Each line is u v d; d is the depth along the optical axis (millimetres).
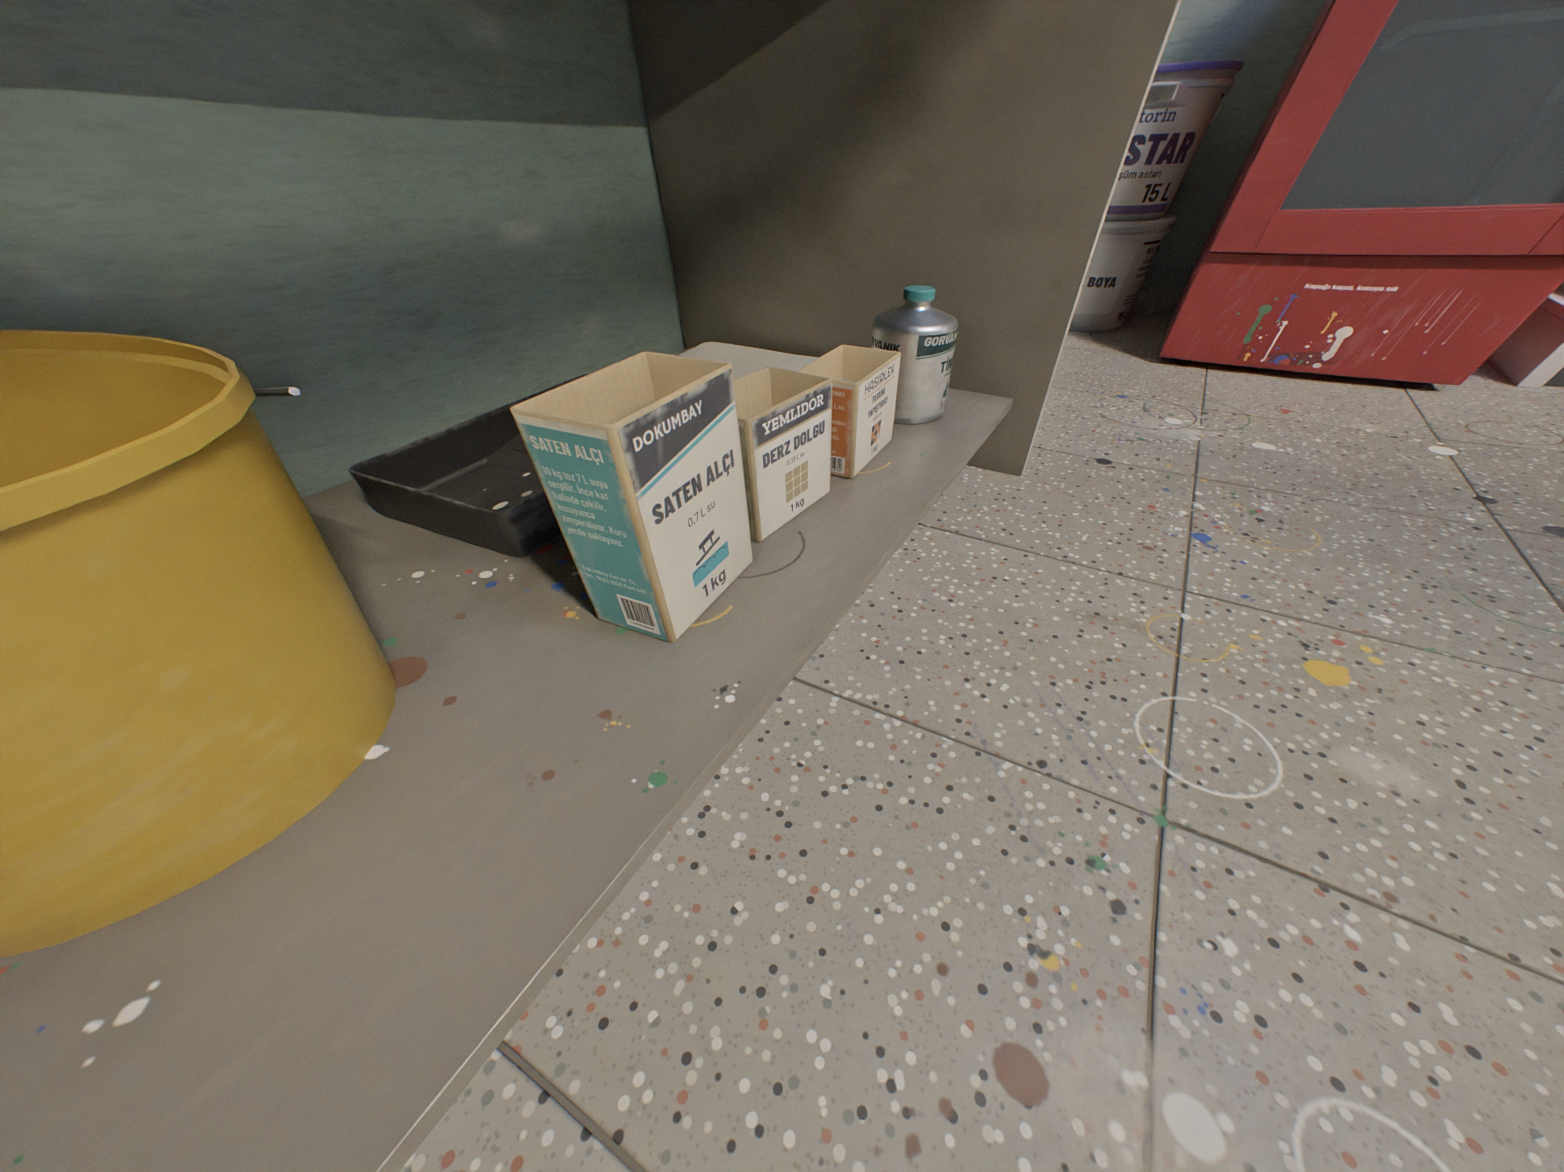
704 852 421
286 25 497
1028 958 367
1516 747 496
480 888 282
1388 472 890
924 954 368
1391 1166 304
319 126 528
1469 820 444
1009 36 582
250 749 269
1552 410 1067
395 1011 246
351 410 618
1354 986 360
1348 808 449
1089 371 1291
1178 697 534
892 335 663
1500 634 604
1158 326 1594
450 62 594
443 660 406
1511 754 491
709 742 350
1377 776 471
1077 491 851
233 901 282
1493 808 453
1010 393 809
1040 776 470
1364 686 547
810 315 872
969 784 465
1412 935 383
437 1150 306
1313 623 620
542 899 278
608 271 834
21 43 403
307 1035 241
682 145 795
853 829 435
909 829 435
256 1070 234
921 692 544
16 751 202
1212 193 1487
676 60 732
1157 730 506
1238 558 713
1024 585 672
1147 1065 330
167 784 246
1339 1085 326
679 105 764
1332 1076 329
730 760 485
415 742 351
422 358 660
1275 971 364
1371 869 414
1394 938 381
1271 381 1226
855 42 639
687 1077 324
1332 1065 332
